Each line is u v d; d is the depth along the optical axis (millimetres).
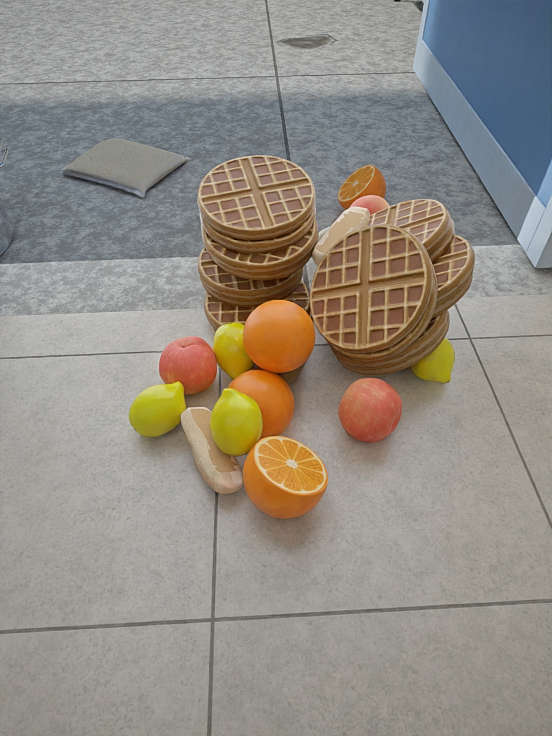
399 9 2098
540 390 734
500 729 466
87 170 1142
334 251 705
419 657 506
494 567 565
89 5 2184
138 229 1023
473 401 721
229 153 1243
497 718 472
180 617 533
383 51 1744
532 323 828
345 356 696
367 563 569
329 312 693
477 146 1131
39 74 1624
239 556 575
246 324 669
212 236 733
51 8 2157
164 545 585
